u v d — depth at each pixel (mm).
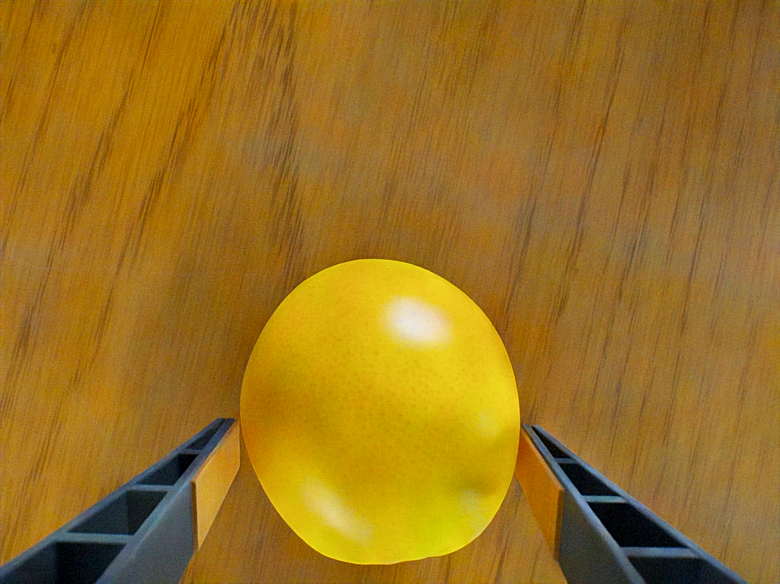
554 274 170
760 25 180
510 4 168
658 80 175
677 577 76
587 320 171
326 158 160
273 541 158
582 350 171
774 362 181
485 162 166
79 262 150
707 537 177
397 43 163
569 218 170
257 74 157
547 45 169
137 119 152
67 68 149
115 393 151
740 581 70
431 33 164
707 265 177
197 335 154
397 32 163
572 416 171
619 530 91
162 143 153
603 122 172
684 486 176
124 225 152
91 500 150
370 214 161
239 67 156
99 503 86
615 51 173
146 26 152
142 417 152
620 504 90
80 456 150
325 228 160
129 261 152
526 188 168
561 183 170
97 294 151
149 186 153
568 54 170
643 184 174
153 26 153
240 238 156
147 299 152
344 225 160
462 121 165
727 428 178
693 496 177
